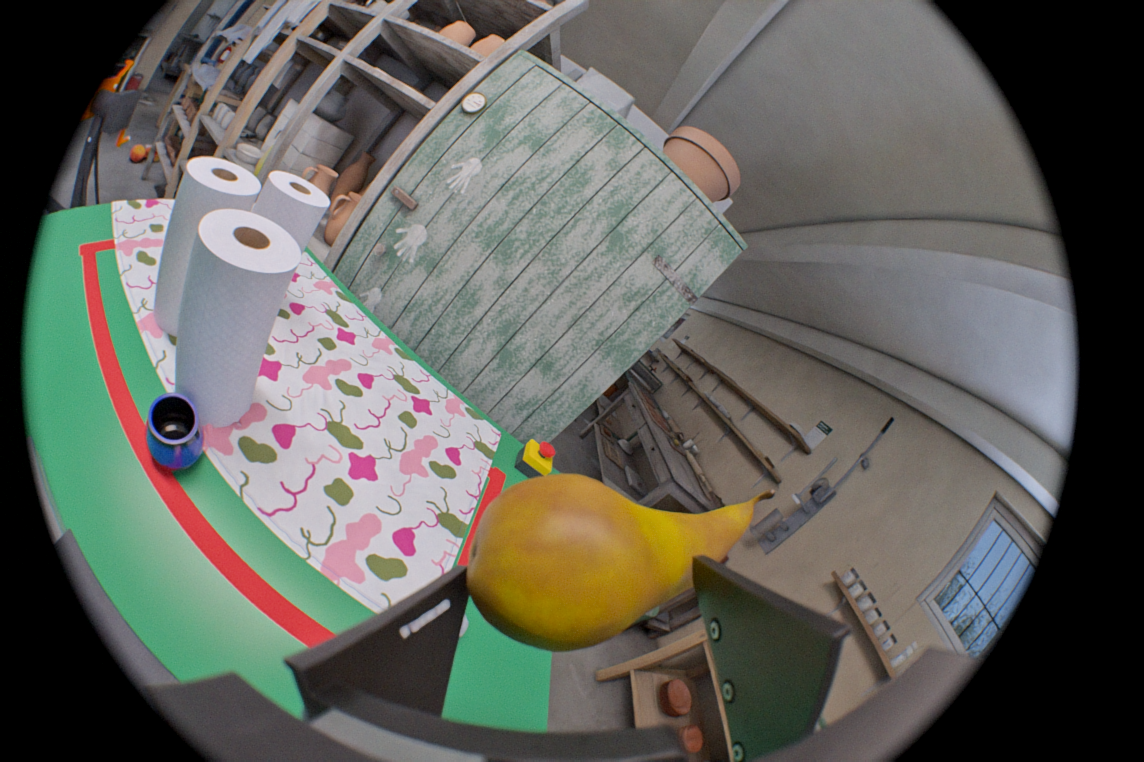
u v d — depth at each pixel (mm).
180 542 119
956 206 332
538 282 776
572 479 93
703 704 896
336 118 876
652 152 663
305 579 215
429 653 54
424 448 527
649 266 749
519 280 777
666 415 3319
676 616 1595
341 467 366
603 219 721
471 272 776
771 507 1678
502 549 71
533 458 676
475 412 747
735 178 787
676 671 1095
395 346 692
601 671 1067
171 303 204
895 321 1099
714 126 1337
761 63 690
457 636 71
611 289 772
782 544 1407
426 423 583
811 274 1695
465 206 725
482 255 761
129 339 148
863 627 591
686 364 4076
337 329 564
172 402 170
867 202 809
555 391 863
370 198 720
